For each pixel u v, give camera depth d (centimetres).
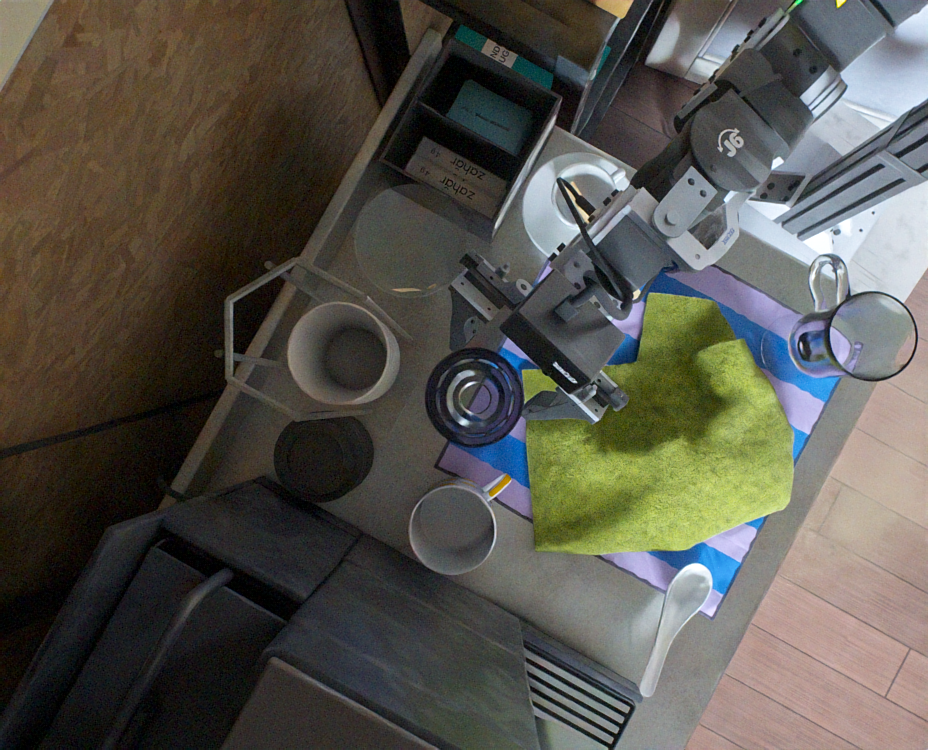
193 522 50.4
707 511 70.8
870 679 160.7
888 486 162.2
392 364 60.2
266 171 78.0
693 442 70.0
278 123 74.8
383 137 69.5
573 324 45.9
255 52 63.7
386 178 75.2
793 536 74.2
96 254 57.1
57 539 76.4
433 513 73.5
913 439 162.6
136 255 62.6
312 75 76.5
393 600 57.1
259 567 48.9
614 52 106.3
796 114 52.8
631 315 74.5
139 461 86.1
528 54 72.2
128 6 46.7
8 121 42.4
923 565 161.6
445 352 74.6
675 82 165.2
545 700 69.2
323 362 65.4
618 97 165.0
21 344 54.1
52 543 75.7
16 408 57.7
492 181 72.0
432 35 69.7
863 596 161.3
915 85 140.8
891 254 116.3
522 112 71.7
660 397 72.5
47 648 42.4
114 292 62.3
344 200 69.1
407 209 75.1
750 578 74.0
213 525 51.9
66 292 56.0
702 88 55.3
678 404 72.0
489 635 61.7
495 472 74.1
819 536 161.8
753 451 70.9
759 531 74.1
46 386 60.0
